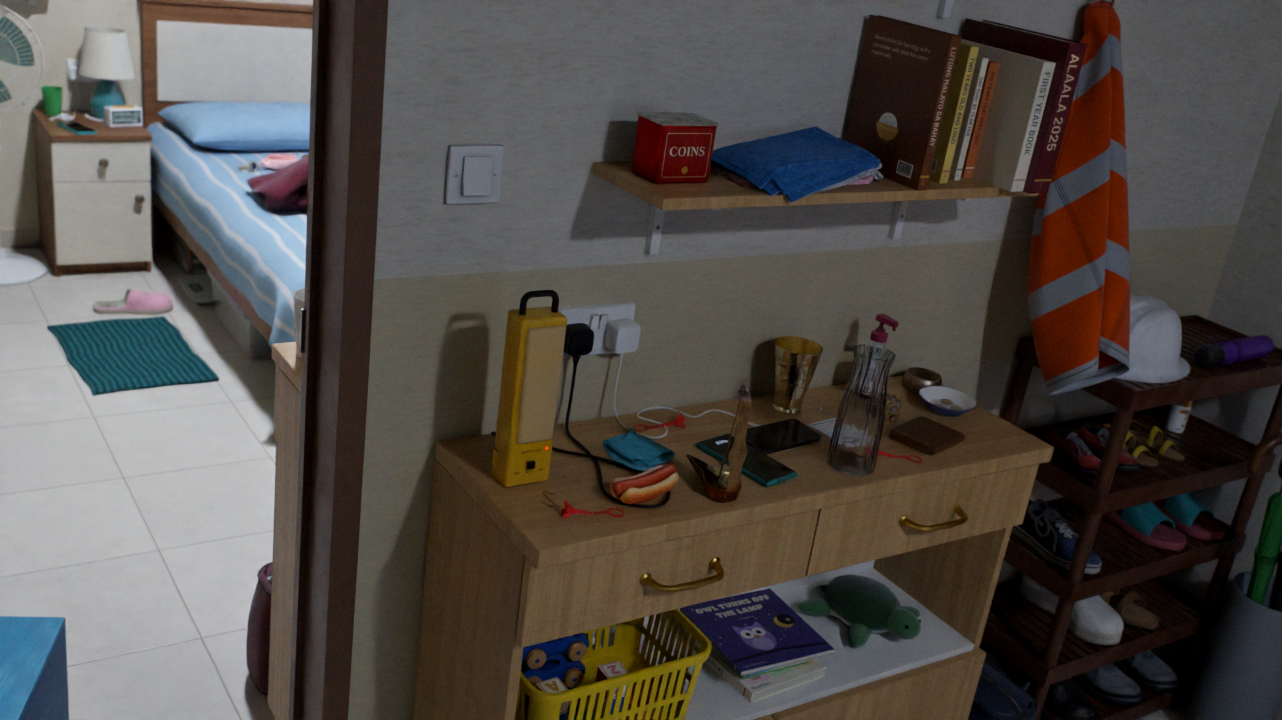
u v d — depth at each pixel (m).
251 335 4.358
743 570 1.954
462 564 1.898
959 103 2.048
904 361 2.486
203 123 4.711
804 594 2.522
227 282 4.204
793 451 2.083
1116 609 2.921
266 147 4.830
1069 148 2.354
